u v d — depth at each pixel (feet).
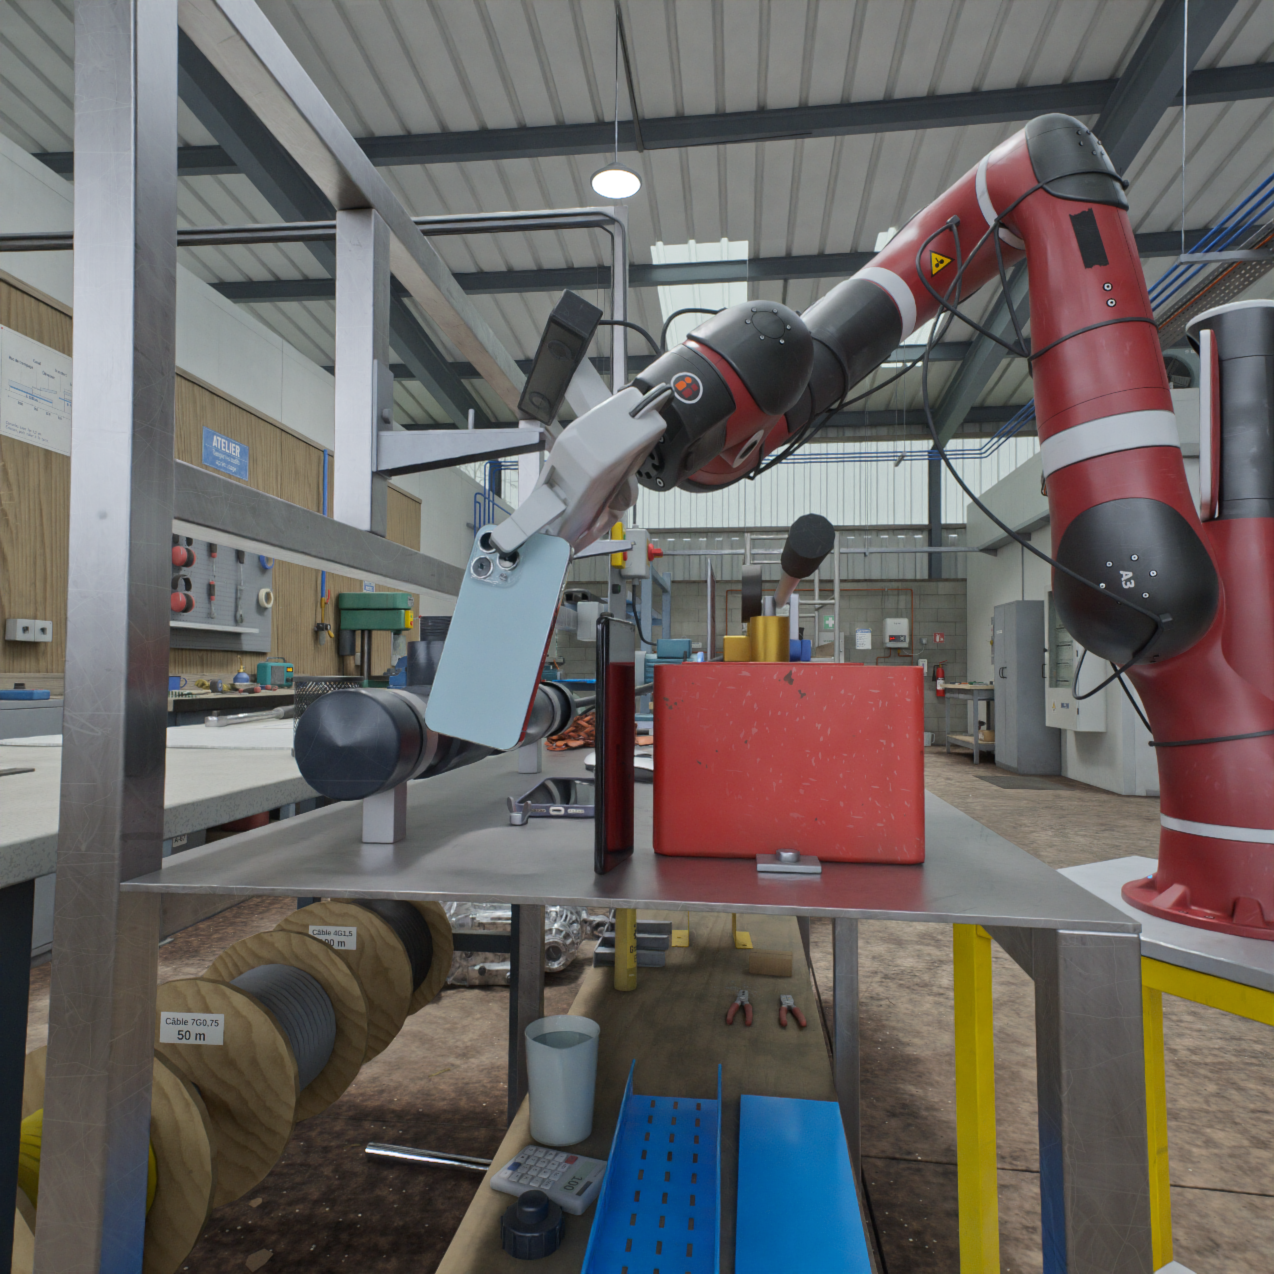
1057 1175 1.484
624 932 6.384
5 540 11.222
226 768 3.044
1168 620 2.389
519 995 5.150
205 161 25.559
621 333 8.857
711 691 1.912
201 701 11.024
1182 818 2.881
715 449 2.117
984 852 2.010
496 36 21.550
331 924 5.219
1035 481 32.003
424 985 5.873
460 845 2.033
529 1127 4.481
